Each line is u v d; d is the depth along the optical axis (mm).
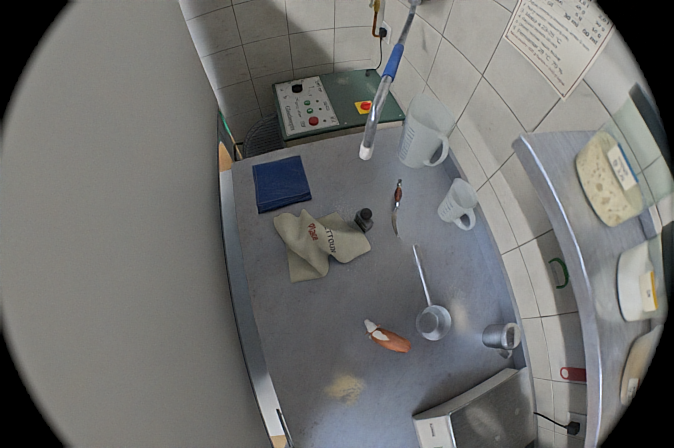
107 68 246
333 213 684
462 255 675
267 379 1102
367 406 533
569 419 294
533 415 403
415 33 671
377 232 697
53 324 125
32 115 108
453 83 612
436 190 747
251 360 1134
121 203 305
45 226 143
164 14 429
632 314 117
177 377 324
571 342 358
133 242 323
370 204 727
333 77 1016
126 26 270
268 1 684
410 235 695
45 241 140
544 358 449
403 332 603
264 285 643
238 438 414
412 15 545
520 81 381
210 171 800
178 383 319
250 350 1153
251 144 1214
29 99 96
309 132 894
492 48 411
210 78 939
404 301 631
